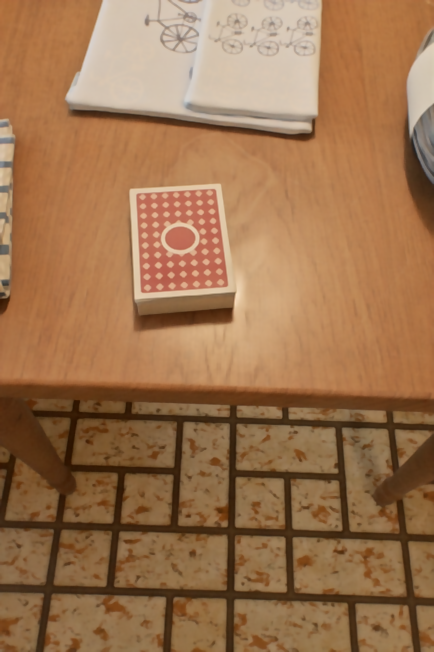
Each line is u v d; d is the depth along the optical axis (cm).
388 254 41.7
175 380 36.9
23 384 36.7
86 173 44.4
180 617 97.9
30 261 40.7
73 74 49.3
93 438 111.5
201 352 37.8
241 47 49.5
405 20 53.7
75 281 40.0
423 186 44.7
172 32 51.2
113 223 42.3
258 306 39.5
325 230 42.6
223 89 46.7
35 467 85.4
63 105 47.6
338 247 41.9
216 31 50.2
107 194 43.6
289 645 96.4
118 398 38.1
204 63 47.9
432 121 40.0
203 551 102.7
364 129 47.3
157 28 51.1
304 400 37.4
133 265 38.5
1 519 104.3
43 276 40.1
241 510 106.1
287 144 46.3
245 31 50.5
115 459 109.7
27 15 52.6
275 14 51.4
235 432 112.7
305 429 113.4
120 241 41.6
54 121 46.8
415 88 42.6
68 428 112.2
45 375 36.8
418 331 38.9
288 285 40.3
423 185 44.7
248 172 44.9
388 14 54.0
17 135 46.0
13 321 38.5
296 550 103.2
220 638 96.6
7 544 102.4
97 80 47.3
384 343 38.4
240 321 38.9
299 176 44.8
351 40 52.2
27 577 100.1
